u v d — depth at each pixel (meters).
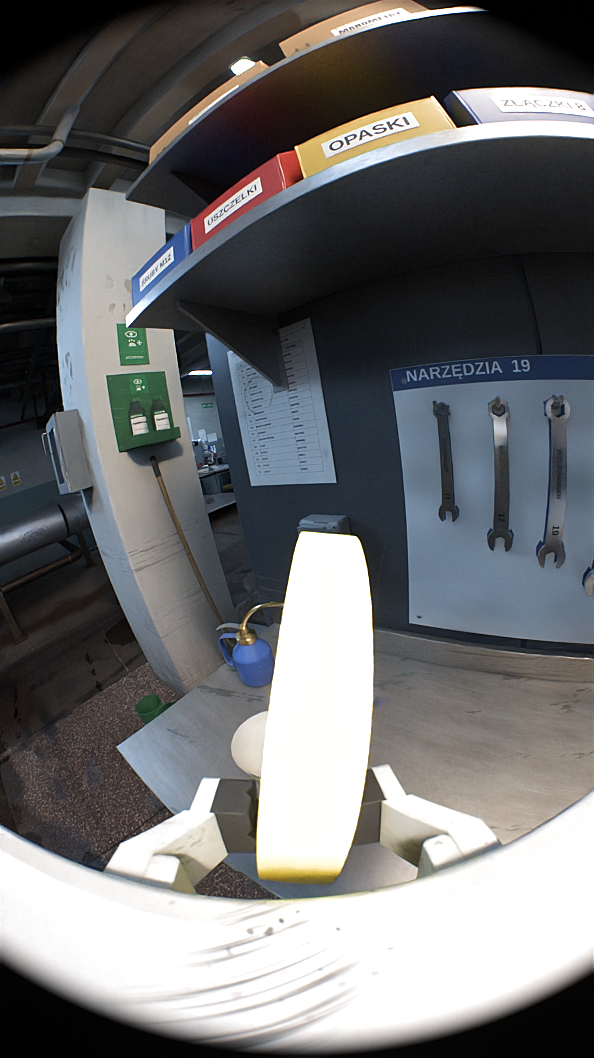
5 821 0.458
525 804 0.203
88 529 4.700
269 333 0.491
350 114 0.171
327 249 0.274
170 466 1.325
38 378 2.965
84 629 2.338
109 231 0.820
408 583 0.519
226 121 0.168
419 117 0.085
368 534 0.535
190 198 0.343
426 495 0.440
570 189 0.087
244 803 0.052
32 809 0.611
